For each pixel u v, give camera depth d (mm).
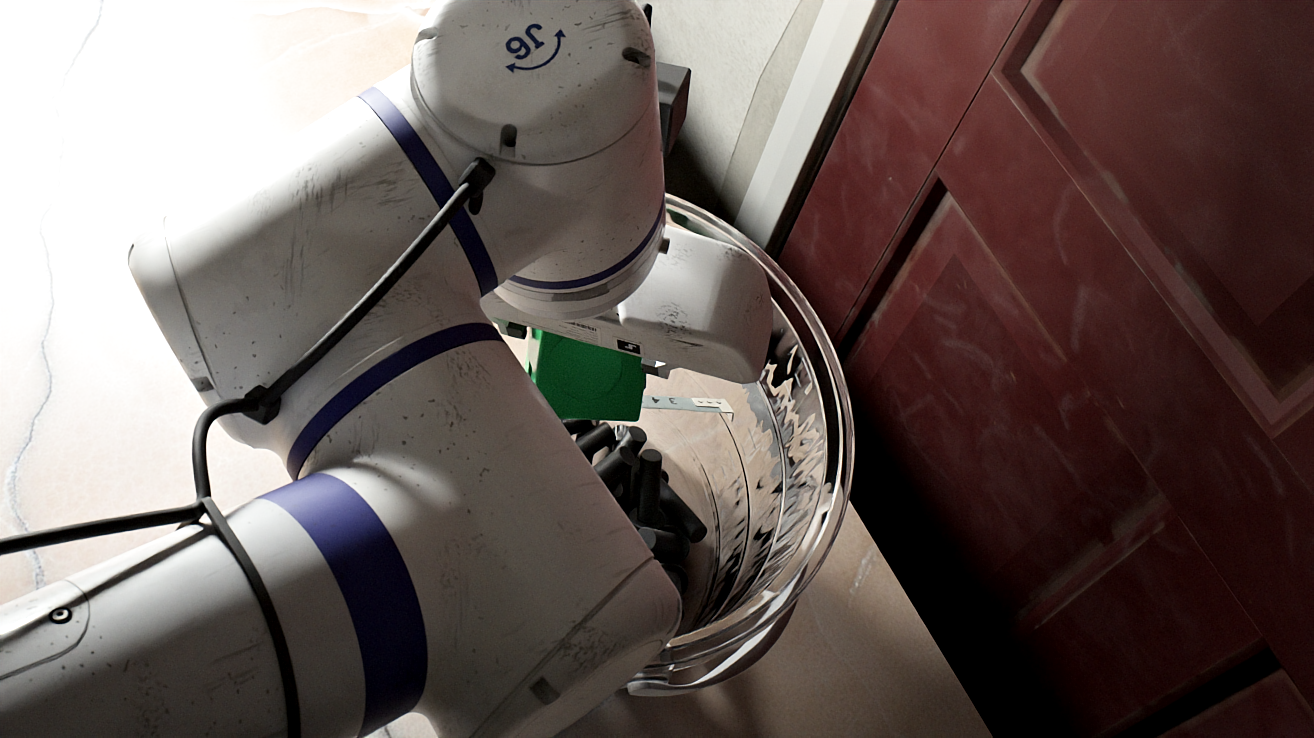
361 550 504
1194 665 1118
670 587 534
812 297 1541
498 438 544
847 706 1070
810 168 1464
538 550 519
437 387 554
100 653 454
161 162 1338
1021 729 1384
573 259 660
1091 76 1050
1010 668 1372
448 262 601
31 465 1171
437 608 507
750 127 1563
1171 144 994
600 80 595
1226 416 1011
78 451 1178
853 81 1343
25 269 1273
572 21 613
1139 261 1053
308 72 1398
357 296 577
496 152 593
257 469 1170
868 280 1422
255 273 589
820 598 1115
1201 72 951
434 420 547
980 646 1437
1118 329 1093
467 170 588
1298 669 1013
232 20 1434
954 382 1334
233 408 556
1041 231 1147
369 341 566
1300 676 1013
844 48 1319
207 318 584
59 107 1372
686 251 754
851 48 1310
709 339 729
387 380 557
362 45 1417
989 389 1283
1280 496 984
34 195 1317
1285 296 936
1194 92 962
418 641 502
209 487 515
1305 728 1035
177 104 1375
